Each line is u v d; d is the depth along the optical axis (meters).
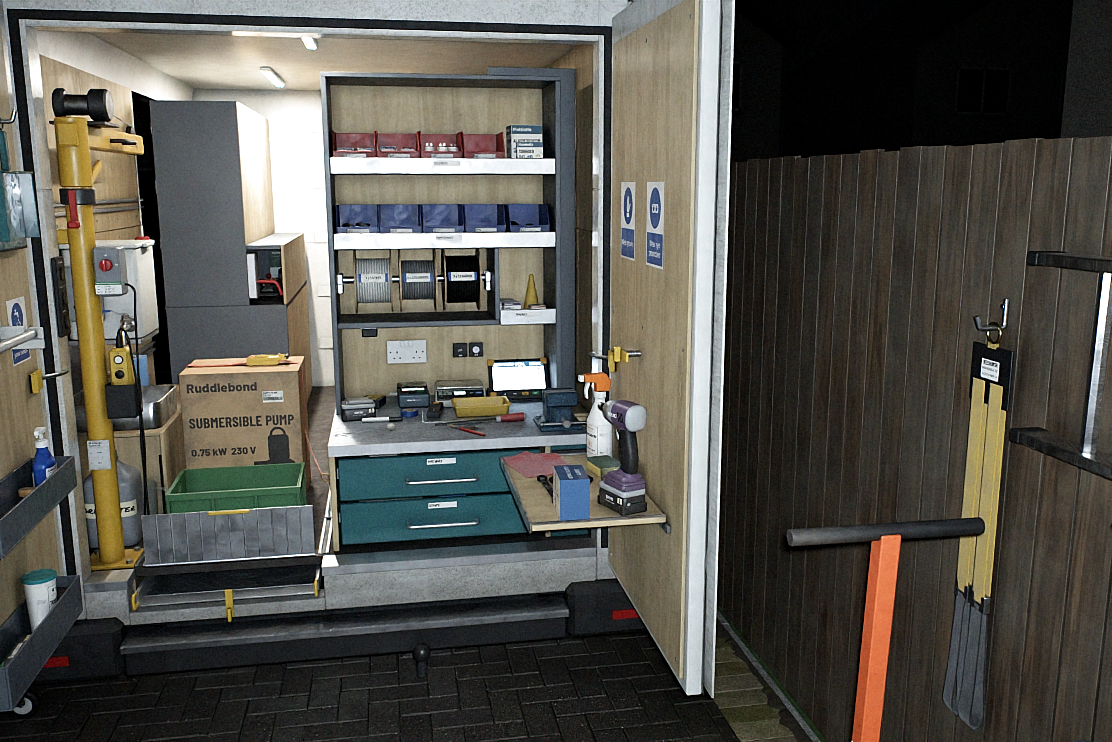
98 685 3.362
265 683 3.378
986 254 2.063
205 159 4.049
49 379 2.658
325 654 2.911
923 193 2.295
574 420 3.196
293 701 3.260
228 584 2.961
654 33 2.228
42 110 2.599
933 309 2.271
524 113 3.533
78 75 3.242
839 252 2.733
